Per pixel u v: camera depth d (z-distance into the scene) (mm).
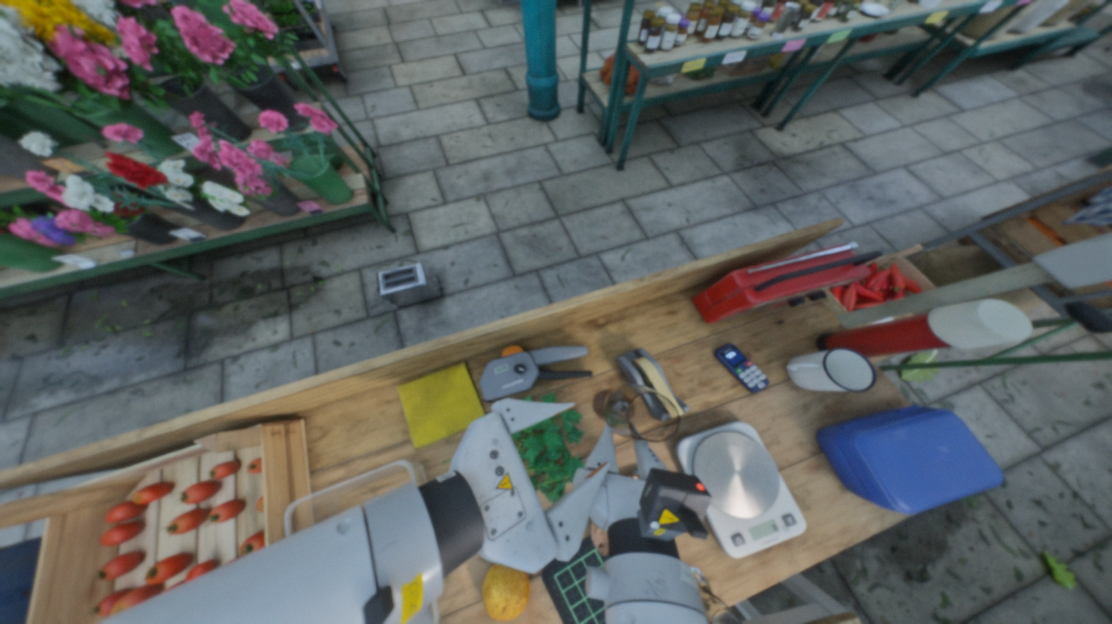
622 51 1373
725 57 1321
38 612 322
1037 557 1088
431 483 174
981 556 1087
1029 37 1980
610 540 224
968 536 1111
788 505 404
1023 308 1200
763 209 1738
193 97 1027
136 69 1052
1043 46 2172
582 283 1525
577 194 1768
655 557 191
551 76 1776
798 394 485
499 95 2137
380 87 2158
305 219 1354
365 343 1384
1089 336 1440
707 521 414
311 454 442
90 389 1287
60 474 358
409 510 146
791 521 395
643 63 1272
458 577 386
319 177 1215
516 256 1587
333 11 2578
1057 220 930
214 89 2126
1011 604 1034
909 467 378
